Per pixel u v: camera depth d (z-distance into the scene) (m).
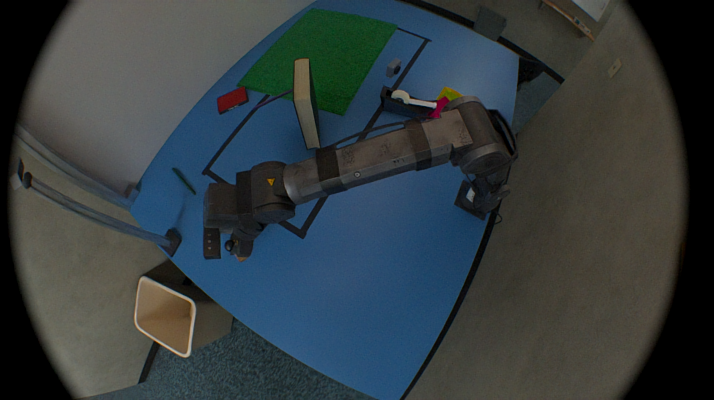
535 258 0.793
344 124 0.688
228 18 0.630
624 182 0.407
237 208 0.319
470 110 0.254
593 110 0.662
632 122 0.381
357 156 0.281
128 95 0.459
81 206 0.257
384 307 0.527
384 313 0.522
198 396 1.068
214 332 1.042
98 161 0.445
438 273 0.551
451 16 2.278
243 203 0.319
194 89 0.690
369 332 0.507
